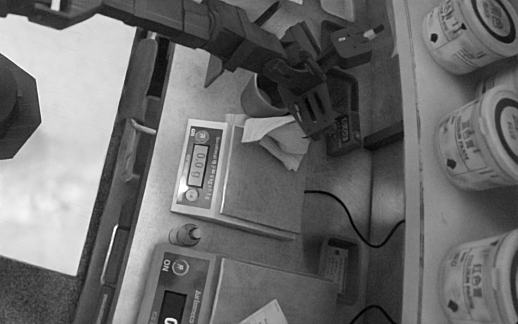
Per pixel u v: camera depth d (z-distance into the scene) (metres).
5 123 0.734
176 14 0.469
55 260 0.702
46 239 0.715
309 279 0.667
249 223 0.761
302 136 0.711
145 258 0.752
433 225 0.436
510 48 0.461
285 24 1.020
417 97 0.511
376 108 0.937
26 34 0.873
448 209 0.447
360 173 0.879
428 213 0.441
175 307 0.660
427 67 0.536
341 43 0.521
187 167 0.820
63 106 0.820
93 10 0.420
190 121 0.867
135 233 0.769
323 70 0.540
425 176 0.462
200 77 0.924
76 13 0.408
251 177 0.780
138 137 1.397
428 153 0.476
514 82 0.461
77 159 0.781
